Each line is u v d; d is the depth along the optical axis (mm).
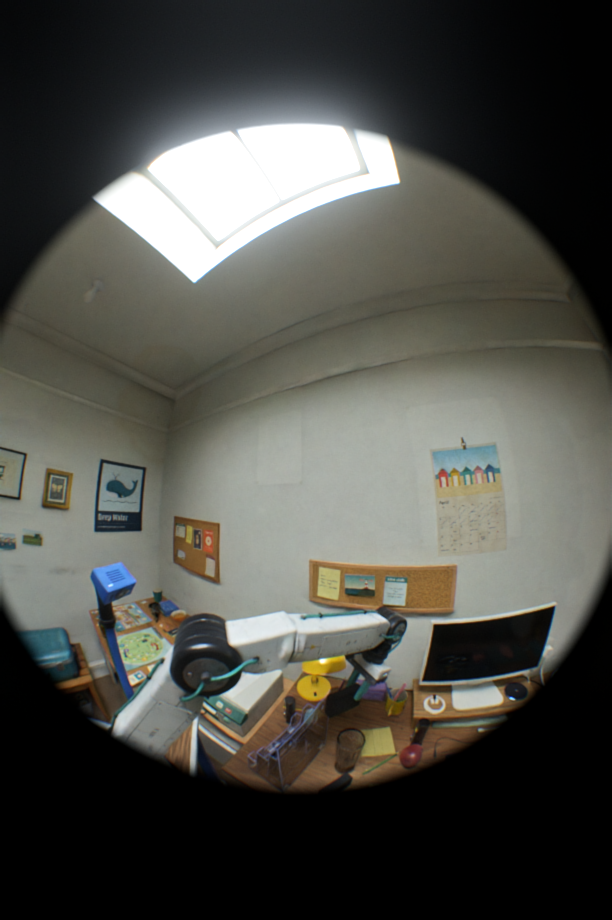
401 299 829
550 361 433
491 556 495
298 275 762
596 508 254
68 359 809
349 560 750
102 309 688
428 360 749
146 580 1282
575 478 344
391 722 306
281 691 584
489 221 257
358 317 962
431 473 674
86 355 938
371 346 899
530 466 474
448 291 699
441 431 681
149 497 1473
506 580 437
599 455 269
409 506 690
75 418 919
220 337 1157
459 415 653
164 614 1006
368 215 434
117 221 278
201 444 1384
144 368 1337
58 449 801
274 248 614
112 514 1145
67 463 861
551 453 426
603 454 254
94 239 294
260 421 1139
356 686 310
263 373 1223
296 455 974
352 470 827
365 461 808
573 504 335
